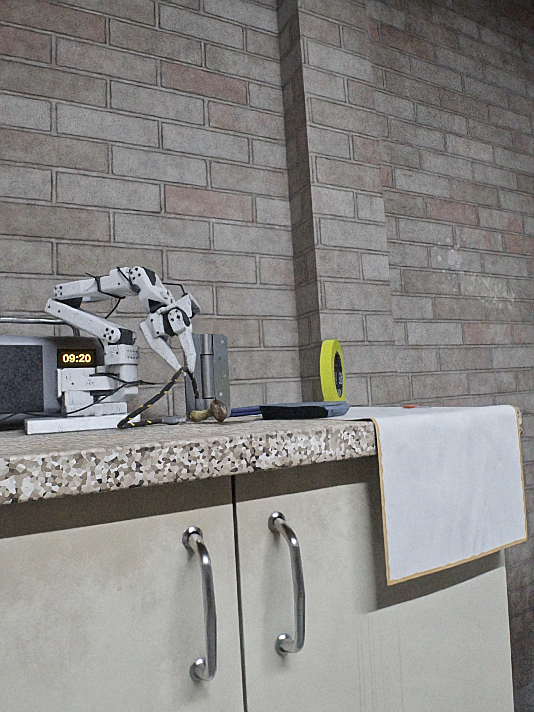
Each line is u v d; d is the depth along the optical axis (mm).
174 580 471
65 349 833
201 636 477
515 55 1731
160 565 466
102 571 443
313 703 523
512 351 1564
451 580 625
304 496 542
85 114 1033
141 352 1041
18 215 958
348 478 569
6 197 951
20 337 799
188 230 1113
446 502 576
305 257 1176
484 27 1667
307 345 1175
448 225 1486
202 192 1137
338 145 1196
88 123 1034
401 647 581
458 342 1459
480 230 1549
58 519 431
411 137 1453
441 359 1422
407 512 551
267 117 1235
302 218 1185
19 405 781
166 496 475
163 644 460
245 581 502
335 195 1177
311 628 530
